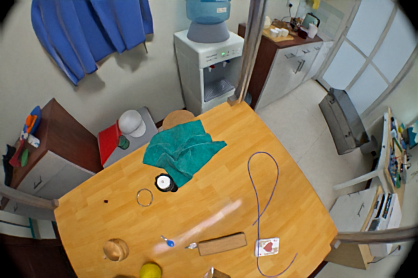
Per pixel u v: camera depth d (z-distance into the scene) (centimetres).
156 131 94.6
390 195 33.5
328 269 57.5
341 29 95.1
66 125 59.7
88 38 44.4
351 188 106.5
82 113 76.7
